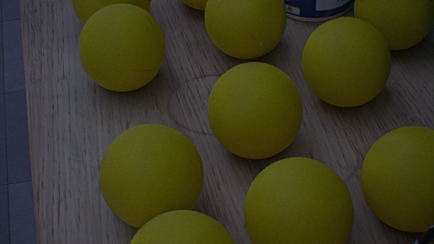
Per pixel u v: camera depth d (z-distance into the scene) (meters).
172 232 0.441
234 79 0.550
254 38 0.637
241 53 0.649
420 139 0.497
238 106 0.542
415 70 0.662
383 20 0.645
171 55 0.680
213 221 0.458
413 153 0.491
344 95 0.595
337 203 0.472
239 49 0.645
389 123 0.612
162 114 0.622
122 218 0.509
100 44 0.601
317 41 0.596
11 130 1.765
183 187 0.498
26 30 0.710
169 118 0.618
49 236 0.528
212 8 0.645
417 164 0.488
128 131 0.512
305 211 0.465
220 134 0.557
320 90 0.601
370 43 0.587
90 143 0.597
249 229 0.486
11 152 1.711
